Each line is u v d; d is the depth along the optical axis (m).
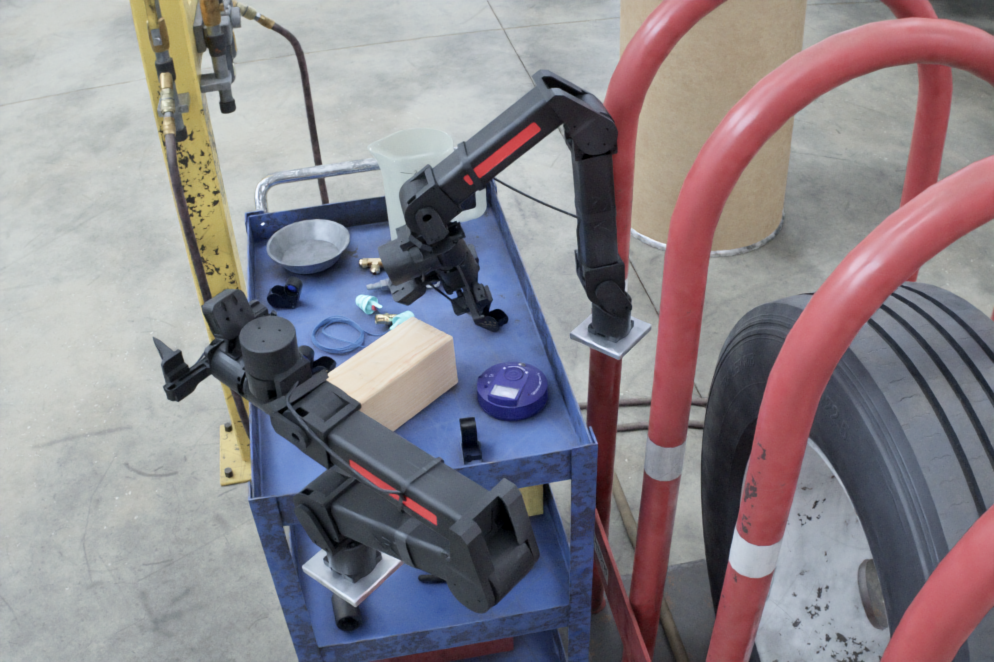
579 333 1.633
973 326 1.343
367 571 1.273
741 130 1.172
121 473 2.592
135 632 2.199
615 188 1.554
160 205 3.638
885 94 4.143
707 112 2.934
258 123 4.105
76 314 3.144
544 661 1.969
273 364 1.109
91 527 2.447
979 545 0.728
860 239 3.296
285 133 4.020
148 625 2.214
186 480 2.568
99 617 2.231
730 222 3.170
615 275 1.535
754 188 3.117
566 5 4.981
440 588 1.696
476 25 4.810
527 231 3.392
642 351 2.896
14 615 2.231
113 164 3.912
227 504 2.501
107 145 4.046
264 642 2.178
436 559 1.083
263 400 1.146
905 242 0.914
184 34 1.892
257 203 1.890
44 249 3.455
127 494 2.534
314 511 1.208
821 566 1.850
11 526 2.450
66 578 2.320
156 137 4.069
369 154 3.847
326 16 5.008
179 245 3.423
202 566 2.348
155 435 2.701
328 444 1.102
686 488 2.488
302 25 4.931
